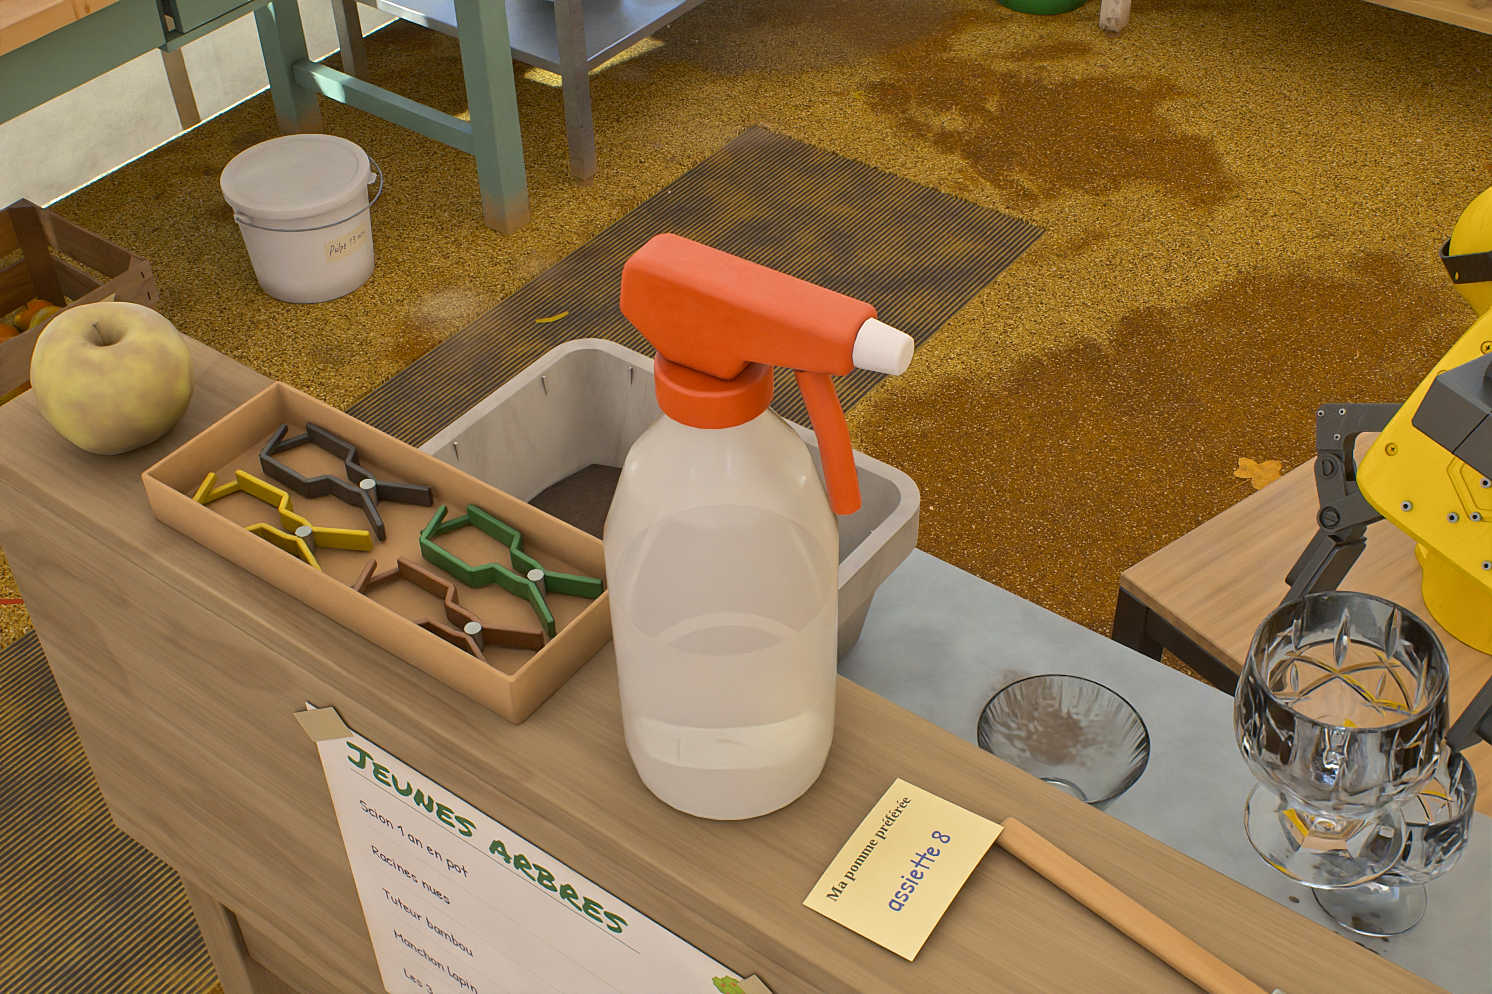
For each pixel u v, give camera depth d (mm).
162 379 926
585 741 803
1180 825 1156
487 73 2939
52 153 3235
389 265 3090
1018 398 2773
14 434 977
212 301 3021
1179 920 724
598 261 3088
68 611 1025
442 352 2902
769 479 667
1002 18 3722
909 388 2799
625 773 789
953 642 1282
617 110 3473
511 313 2979
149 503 932
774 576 677
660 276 628
